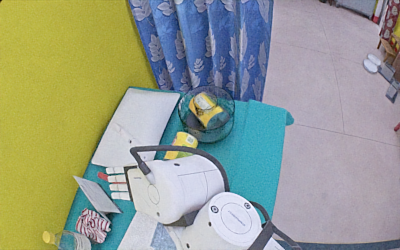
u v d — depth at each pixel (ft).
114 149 2.272
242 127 2.504
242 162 2.278
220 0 2.386
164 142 2.508
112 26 2.424
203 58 3.261
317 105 6.220
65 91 1.945
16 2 0.952
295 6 9.948
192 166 0.895
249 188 2.115
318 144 5.514
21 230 1.340
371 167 4.819
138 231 1.955
